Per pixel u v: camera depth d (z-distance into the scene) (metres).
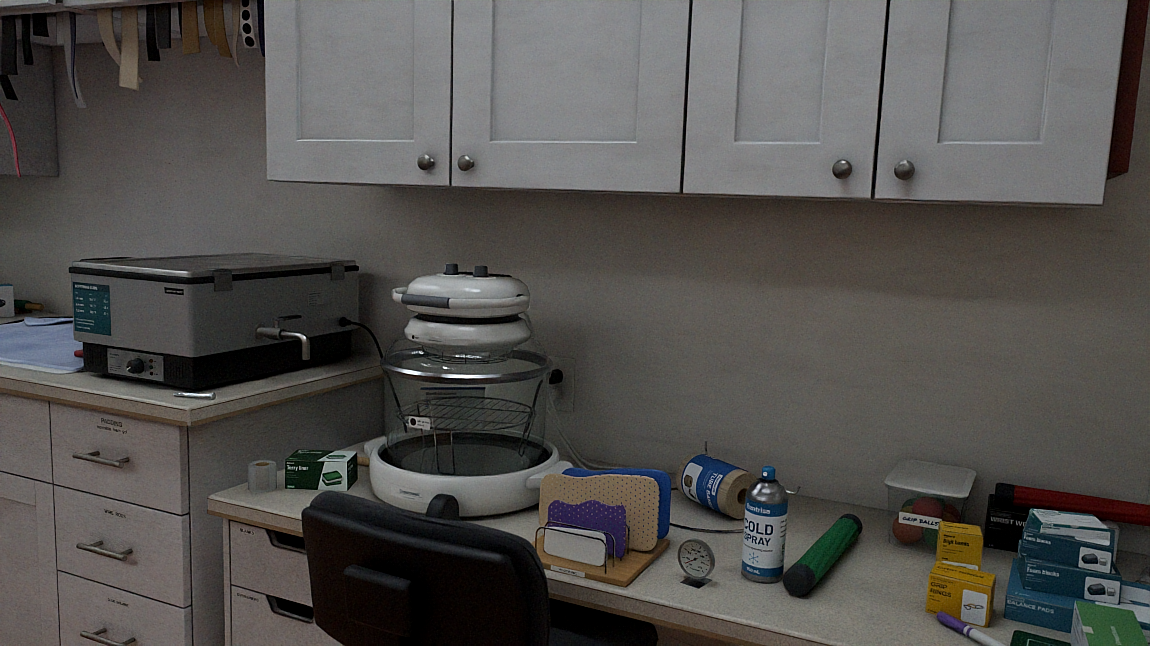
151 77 2.527
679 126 1.475
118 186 2.634
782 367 1.845
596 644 1.385
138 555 1.817
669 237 1.919
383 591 1.121
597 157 1.544
